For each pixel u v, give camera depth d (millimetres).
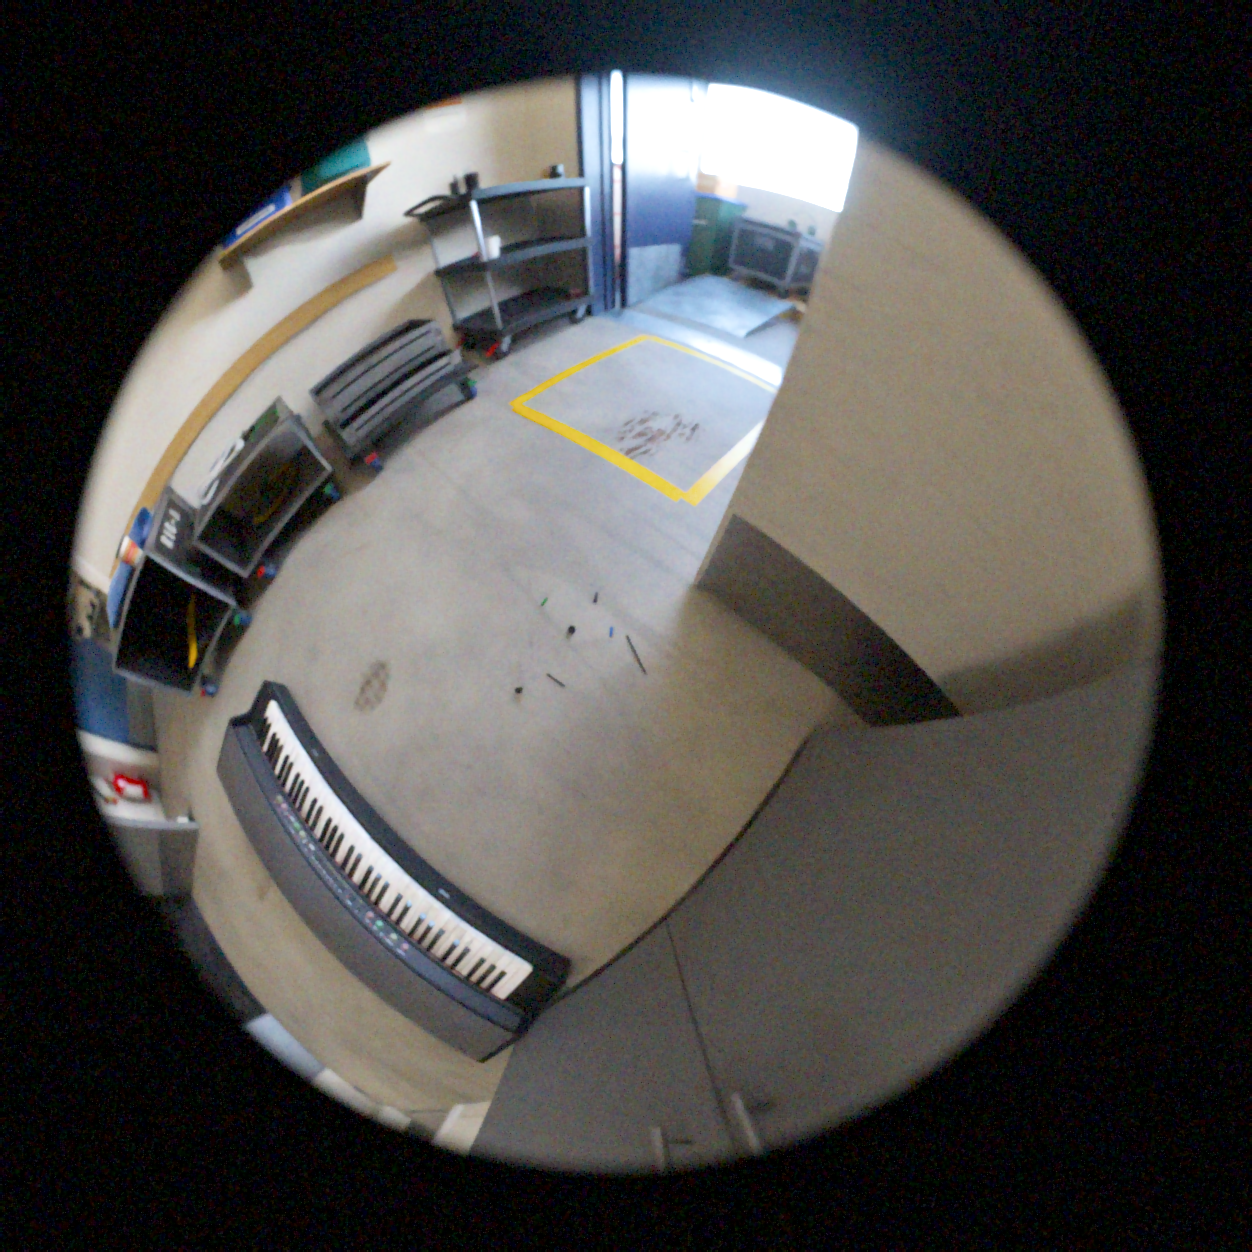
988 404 111
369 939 346
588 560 810
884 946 127
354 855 482
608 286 1206
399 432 1028
